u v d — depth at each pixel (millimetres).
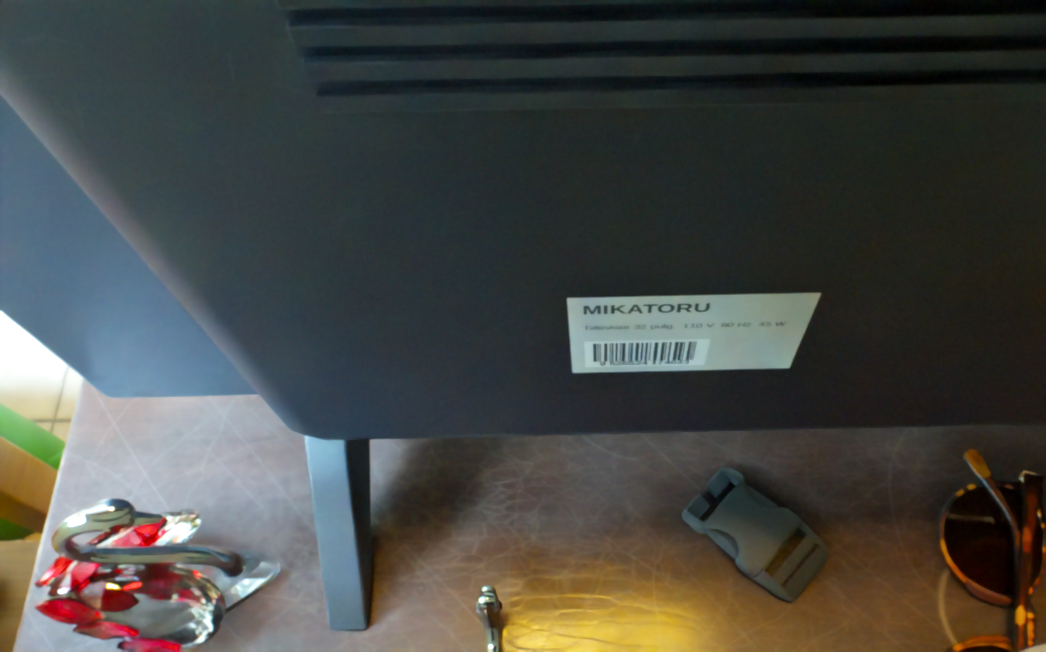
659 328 251
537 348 261
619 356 266
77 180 191
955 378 287
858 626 383
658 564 394
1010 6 151
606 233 208
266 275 221
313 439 352
